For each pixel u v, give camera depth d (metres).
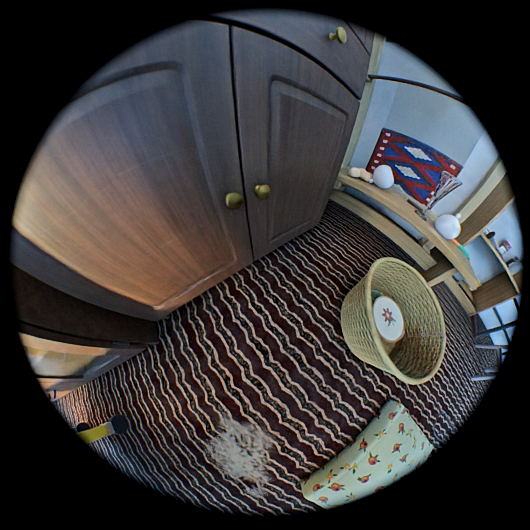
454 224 0.147
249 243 0.317
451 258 0.163
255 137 0.131
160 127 0.062
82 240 0.063
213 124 0.091
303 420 0.174
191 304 0.369
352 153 0.653
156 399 0.169
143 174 0.085
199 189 0.146
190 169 0.118
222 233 0.239
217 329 0.328
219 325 0.336
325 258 0.497
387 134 0.369
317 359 0.279
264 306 0.377
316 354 0.288
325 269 0.463
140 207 0.106
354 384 0.220
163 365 0.240
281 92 0.086
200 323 0.335
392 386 0.184
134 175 0.078
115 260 0.114
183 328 0.319
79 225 0.053
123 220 0.097
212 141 0.107
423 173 0.335
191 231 0.185
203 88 0.051
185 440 0.108
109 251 0.100
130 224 0.107
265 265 0.471
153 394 0.176
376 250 0.538
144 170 0.083
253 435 0.148
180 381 0.222
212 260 0.271
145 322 0.273
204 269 0.273
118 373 0.176
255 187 0.203
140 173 0.081
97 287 0.103
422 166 0.317
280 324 0.344
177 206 0.141
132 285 0.158
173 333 0.305
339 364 0.263
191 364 0.258
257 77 0.059
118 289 0.138
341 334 0.317
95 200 0.058
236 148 0.131
